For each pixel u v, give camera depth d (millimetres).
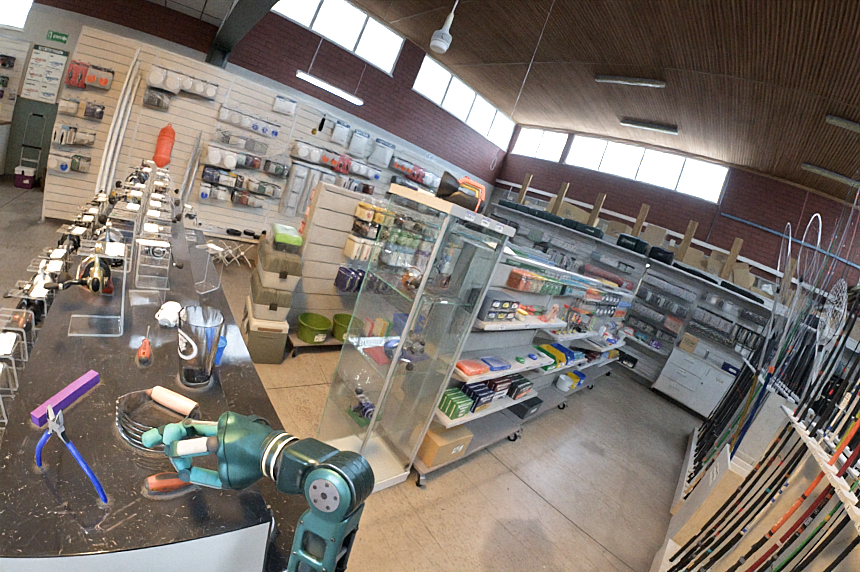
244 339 2331
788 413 1176
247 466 331
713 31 2908
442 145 8354
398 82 6862
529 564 1416
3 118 2597
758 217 5423
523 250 4806
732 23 2621
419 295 1235
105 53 2445
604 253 6100
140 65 2763
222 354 943
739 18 2477
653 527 1861
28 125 2944
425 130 7839
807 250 4694
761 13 2221
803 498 680
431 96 7621
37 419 308
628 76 4879
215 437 324
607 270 6031
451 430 1904
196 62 3156
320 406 2122
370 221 2840
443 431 1870
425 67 7184
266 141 4124
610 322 4204
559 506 1907
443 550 1386
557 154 8932
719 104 4239
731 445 1757
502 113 9291
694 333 4853
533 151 9479
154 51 2797
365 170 5051
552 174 8924
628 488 2267
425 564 1283
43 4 2349
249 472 331
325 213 2524
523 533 1619
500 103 8715
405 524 1474
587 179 8210
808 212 4690
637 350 5491
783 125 3672
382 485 1616
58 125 2297
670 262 5067
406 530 1440
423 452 1805
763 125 4019
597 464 2502
